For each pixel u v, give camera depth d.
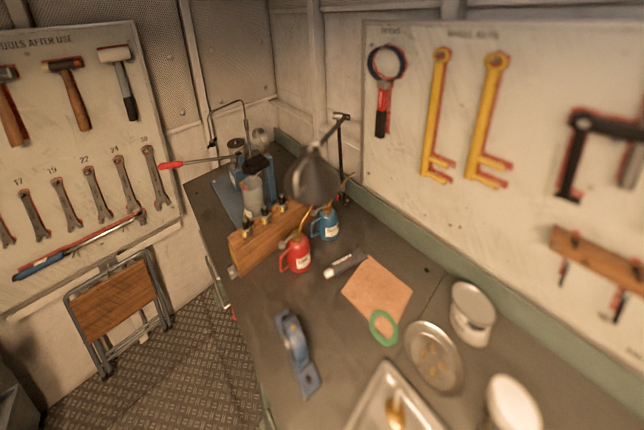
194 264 1.448
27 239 0.876
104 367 1.219
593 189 0.444
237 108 1.401
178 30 1.132
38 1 0.837
